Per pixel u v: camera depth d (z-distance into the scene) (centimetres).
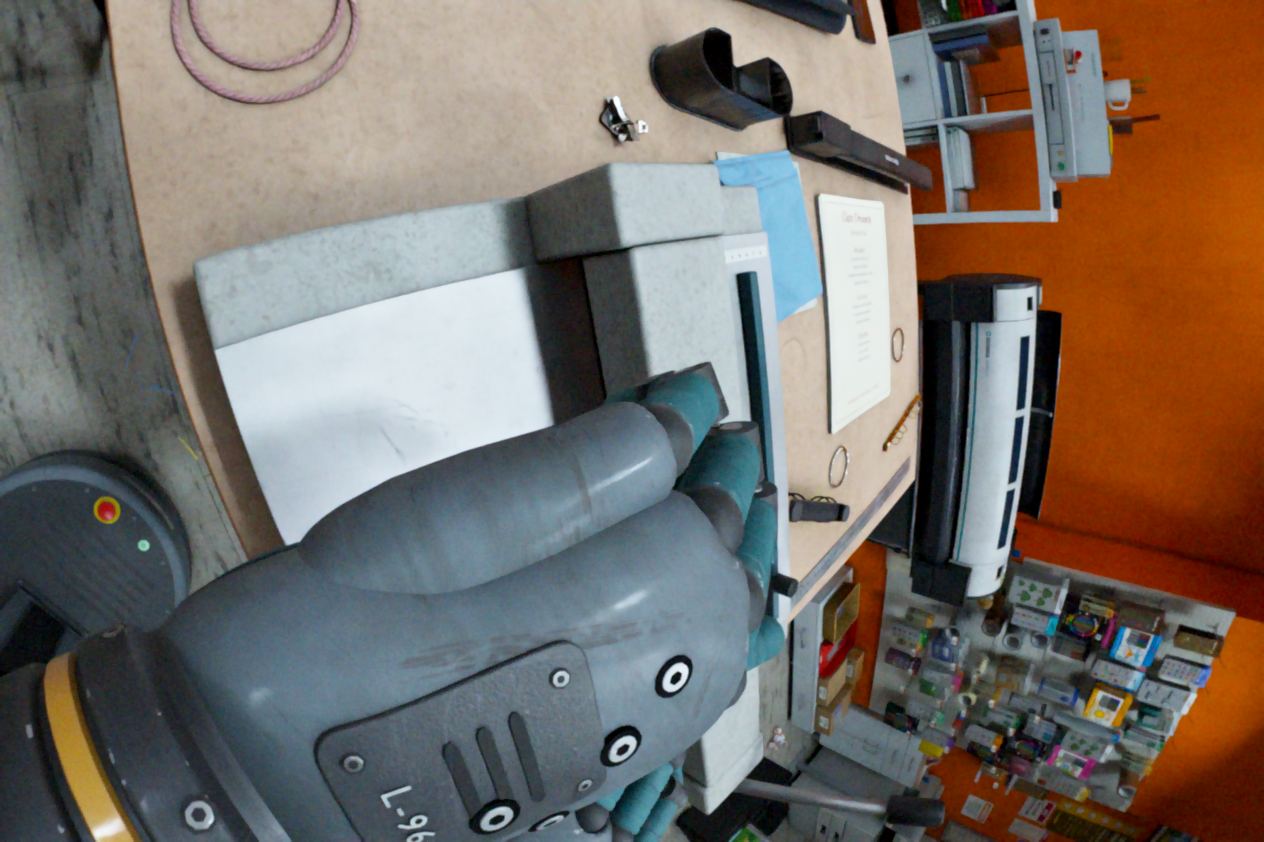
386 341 22.9
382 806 5.5
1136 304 157.8
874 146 56.6
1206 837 137.9
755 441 13.7
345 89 22.9
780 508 49.1
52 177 58.9
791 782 339.7
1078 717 186.8
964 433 171.7
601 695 7.4
